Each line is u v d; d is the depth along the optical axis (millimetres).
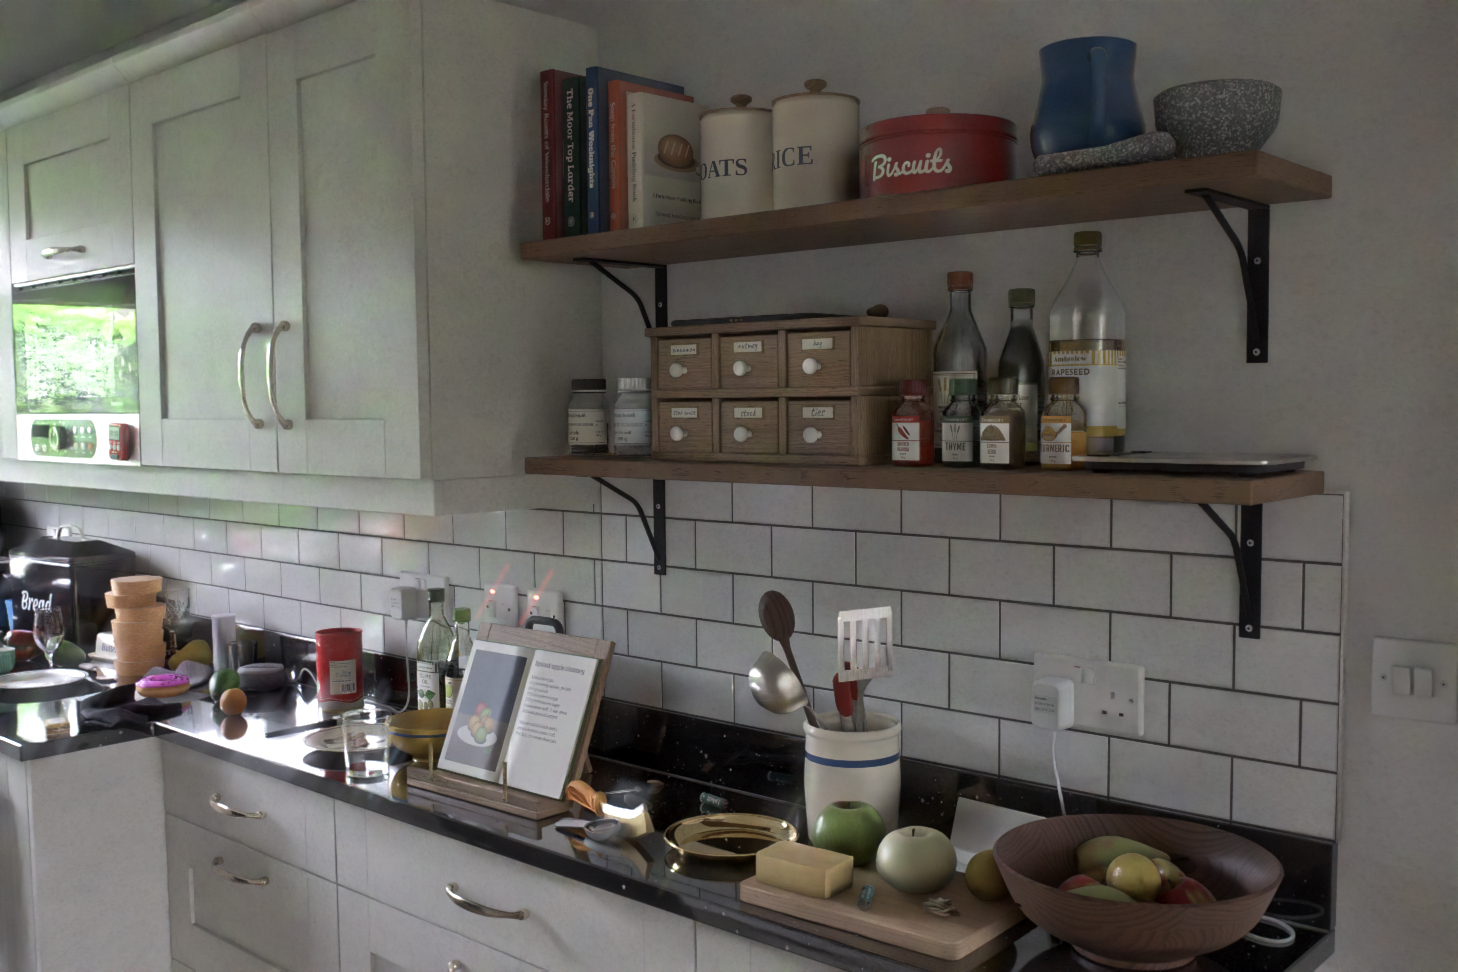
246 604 3062
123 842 2559
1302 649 1515
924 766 1850
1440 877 1439
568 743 2011
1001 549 1764
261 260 2263
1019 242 1733
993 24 1740
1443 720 1422
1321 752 1507
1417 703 1438
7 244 2975
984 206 1523
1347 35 1456
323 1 2087
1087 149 1441
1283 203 1511
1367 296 1458
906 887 1572
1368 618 1475
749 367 1796
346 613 2791
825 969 1539
